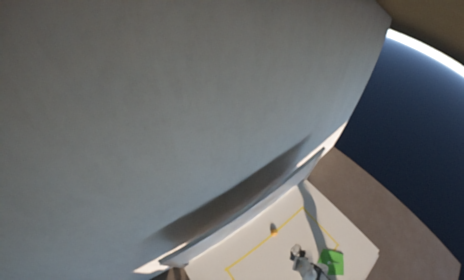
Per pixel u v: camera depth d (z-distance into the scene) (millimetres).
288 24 583
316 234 1450
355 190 2644
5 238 289
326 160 3201
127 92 411
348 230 1427
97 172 490
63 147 363
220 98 642
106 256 830
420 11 550
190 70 491
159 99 489
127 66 368
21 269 390
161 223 976
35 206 365
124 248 900
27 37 167
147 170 639
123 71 369
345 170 2989
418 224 1904
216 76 564
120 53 336
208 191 1075
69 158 393
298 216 1608
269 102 860
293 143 1514
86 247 660
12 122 223
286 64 744
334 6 652
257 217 1632
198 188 973
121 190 610
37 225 397
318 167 3084
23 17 137
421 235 1742
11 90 192
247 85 684
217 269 1276
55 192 406
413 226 1910
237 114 766
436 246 1484
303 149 1890
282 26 575
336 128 2532
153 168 653
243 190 1473
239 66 594
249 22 489
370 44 1332
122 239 824
